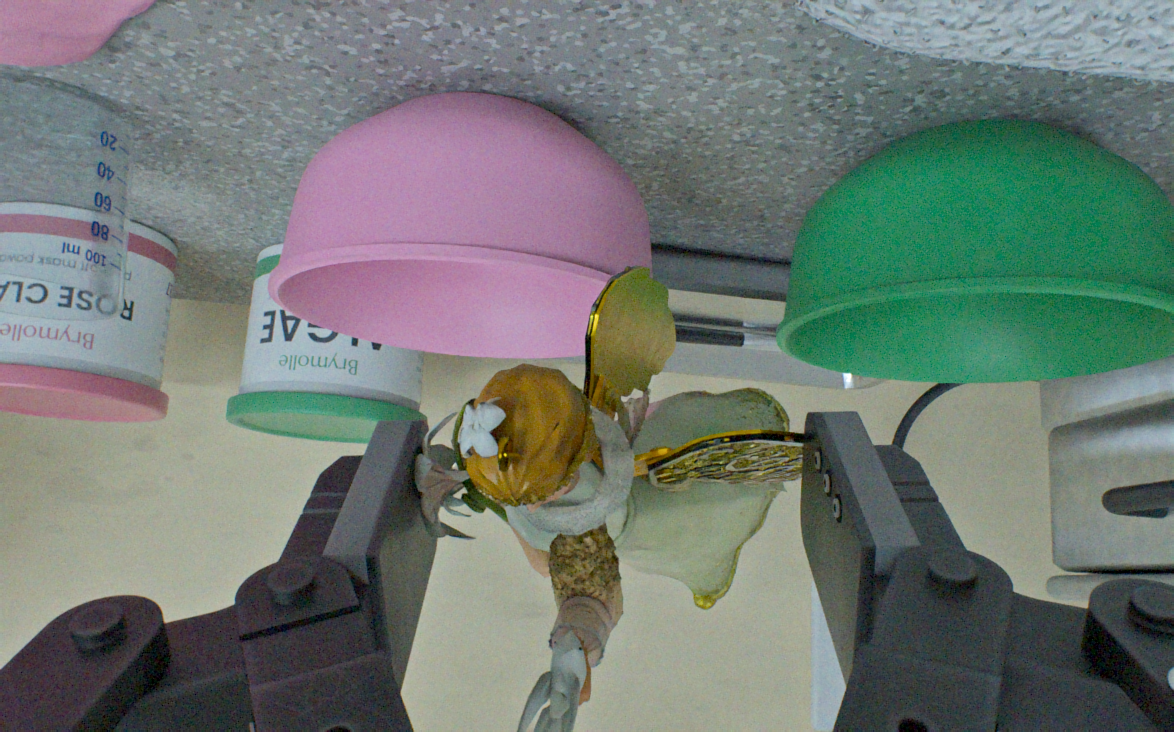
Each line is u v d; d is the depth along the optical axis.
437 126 0.306
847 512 0.132
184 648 0.118
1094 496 0.513
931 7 0.229
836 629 0.141
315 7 0.293
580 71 0.318
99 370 0.457
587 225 0.309
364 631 0.112
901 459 0.150
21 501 0.589
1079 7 0.230
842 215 0.327
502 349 0.406
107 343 0.460
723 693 0.627
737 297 0.457
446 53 0.312
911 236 0.306
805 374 0.621
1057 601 0.670
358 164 0.308
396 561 0.136
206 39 0.314
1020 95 0.319
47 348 0.448
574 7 0.284
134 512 0.597
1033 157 0.304
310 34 0.307
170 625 0.122
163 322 0.492
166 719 0.113
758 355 0.616
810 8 0.246
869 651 0.099
